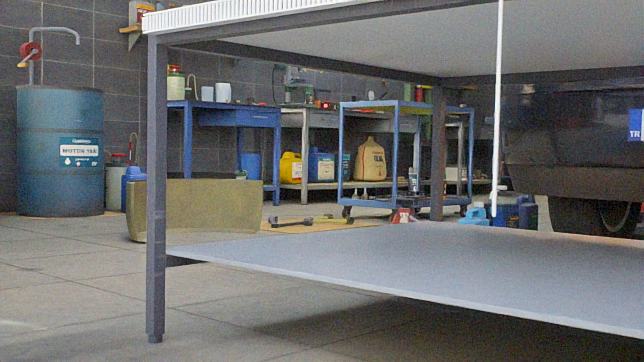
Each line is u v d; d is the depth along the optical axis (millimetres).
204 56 6445
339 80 7775
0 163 5171
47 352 1686
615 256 1836
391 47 1950
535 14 1456
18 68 5232
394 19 1543
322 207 6319
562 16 1471
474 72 2492
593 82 2604
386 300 2369
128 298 2312
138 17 5698
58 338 1811
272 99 7073
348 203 5220
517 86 2875
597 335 1962
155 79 1745
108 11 5733
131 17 5704
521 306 1197
